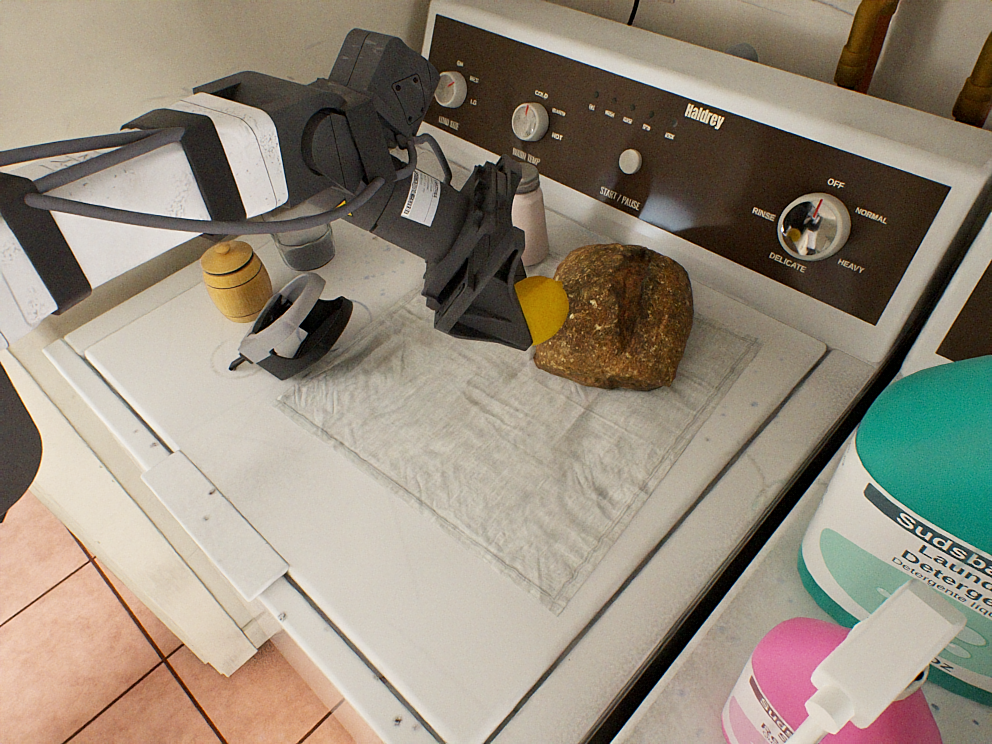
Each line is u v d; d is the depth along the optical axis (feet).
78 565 5.388
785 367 2.254
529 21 2.830
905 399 1.370
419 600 1.821
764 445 2.087
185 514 2.034
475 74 3.001
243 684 4.710
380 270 2.712
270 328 2.155
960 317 2.067
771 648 1.267
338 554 1.924
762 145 2.314
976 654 1.454
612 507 1.958
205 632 4.336
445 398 2.259
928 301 2.368
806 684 1.183
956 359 2.099
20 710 4.694
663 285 2.157
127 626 5.035
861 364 2.267
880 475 1.370
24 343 2.751
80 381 2.455
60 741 4.547
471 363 2.348
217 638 4.452
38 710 4.686
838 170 2.185
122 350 2.515
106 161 1.065
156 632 4.991
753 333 2.361
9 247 0.999
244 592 1.861
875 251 2.172
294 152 1.354
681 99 2.452
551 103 2.794
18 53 2.286
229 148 1.247
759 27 2.802
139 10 2.480
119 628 5.029
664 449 2.074
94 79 2.483
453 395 2.265
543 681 1.725
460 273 1.786
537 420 2.175
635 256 2.242
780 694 1.237
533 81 2.823
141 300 2.723
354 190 1.506
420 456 2.115
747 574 1.830
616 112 2.622
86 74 2.457
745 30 2.849
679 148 2.498
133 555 3.611
